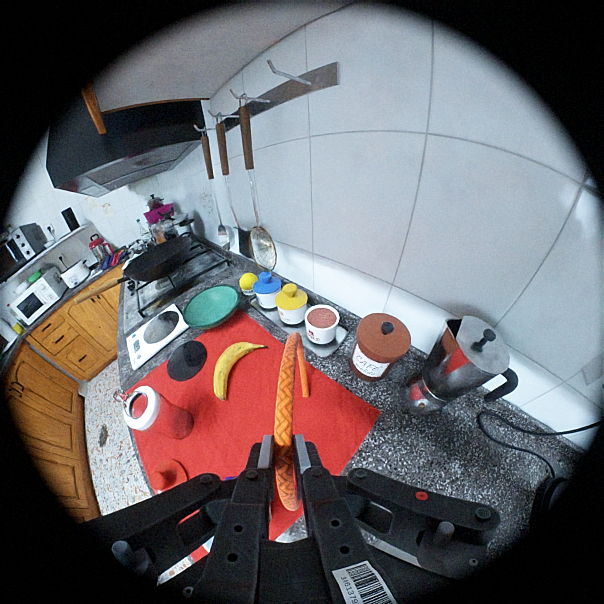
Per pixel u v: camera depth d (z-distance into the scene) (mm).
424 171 165
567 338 98
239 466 216
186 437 242
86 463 496
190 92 208
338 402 300
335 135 205
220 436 252
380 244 278
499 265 155
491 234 146
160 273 513
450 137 116
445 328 189
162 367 351
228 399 306
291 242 434
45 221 502
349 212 282
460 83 65
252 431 263
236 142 336
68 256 809
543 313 124
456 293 223
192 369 345
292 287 395
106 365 1203
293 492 81
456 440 212
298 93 177
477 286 192
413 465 200
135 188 1103
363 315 404
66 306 726
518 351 171
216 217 661
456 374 165
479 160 110
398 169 186
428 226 205
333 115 183
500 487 120
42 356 567
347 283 384
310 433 261
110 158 216
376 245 284
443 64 59
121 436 770
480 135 92
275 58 141
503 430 192
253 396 313
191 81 168
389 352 249
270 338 417
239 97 174
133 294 592
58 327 688
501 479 129
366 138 183
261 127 268
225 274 651
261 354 385
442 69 64
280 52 129
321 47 104
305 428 268
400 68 88
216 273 648
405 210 215
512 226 121
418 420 256
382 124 156
